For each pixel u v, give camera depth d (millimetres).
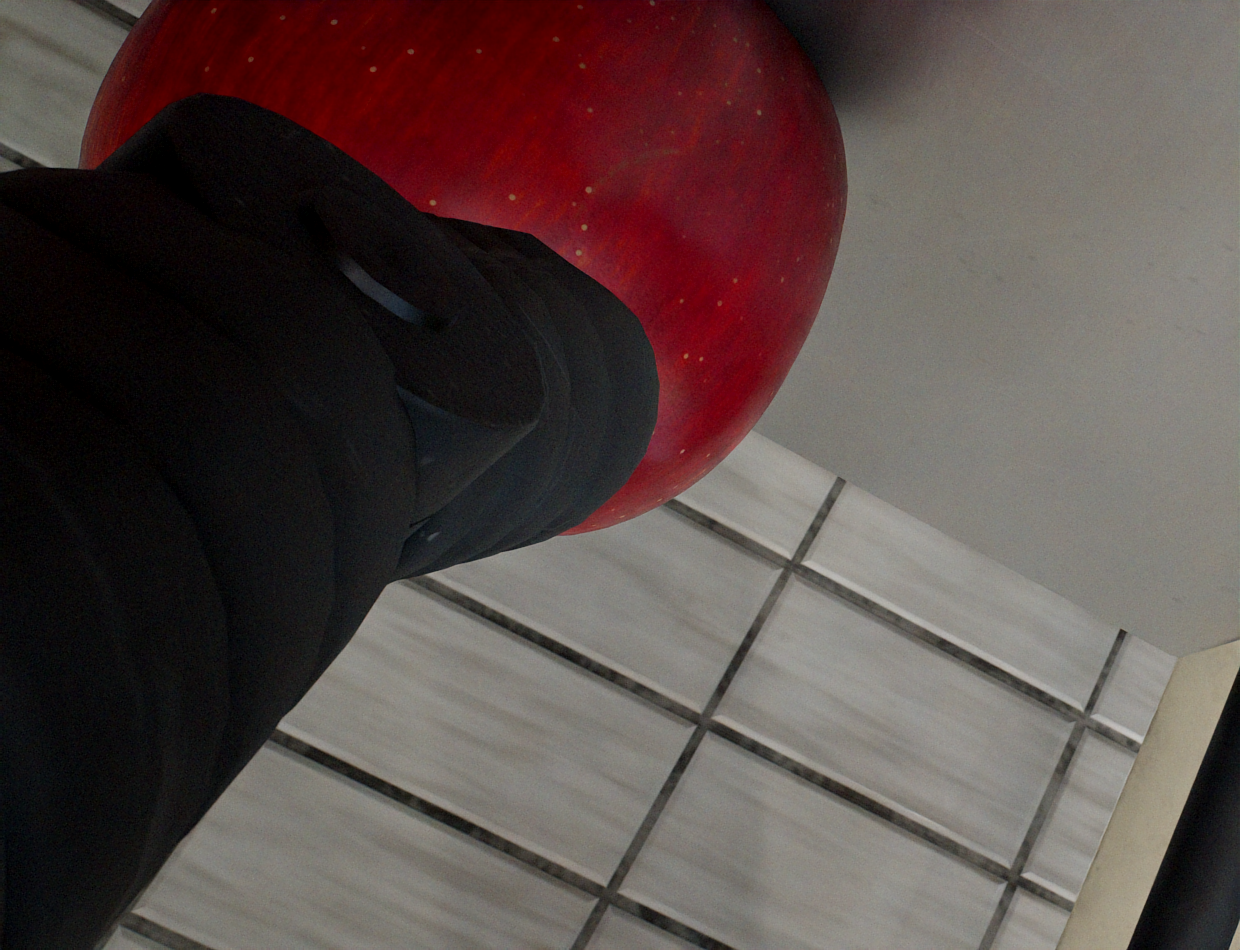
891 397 292
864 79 191
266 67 142
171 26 148
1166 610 338
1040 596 448
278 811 367
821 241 180
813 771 411
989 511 329
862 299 255
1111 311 219
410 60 144
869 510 439
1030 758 432
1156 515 286
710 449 176
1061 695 440
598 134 151
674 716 404
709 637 413
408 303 50
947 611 437
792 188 171
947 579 440
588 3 154
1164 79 164
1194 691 465
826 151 178
